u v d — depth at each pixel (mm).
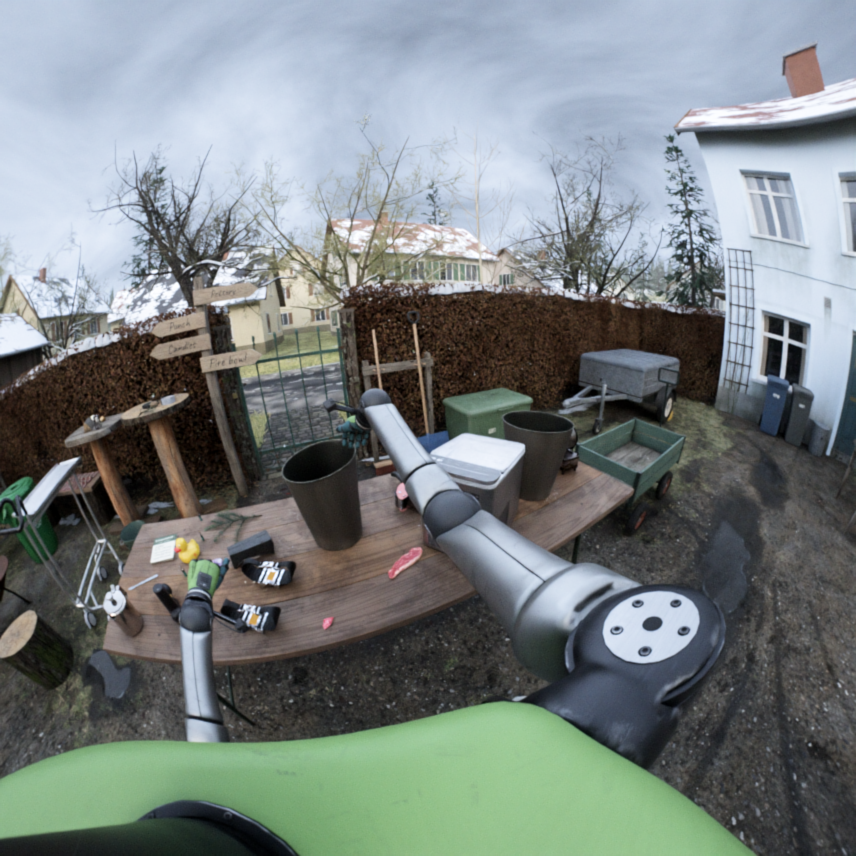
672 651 77
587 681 87
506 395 3001
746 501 1524
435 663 1026
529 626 166
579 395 3275
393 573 741
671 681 61
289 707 727
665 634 91
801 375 1921
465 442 1010
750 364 2886
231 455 2207
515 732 51
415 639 1158
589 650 111
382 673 974
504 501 772
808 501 988
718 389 3581
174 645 391
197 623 334
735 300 2915
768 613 514
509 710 62
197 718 156
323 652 1057
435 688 900
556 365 4077
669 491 1988
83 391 1547
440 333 3384
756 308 2550
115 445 1817
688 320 3981
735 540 1222
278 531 909
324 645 522
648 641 94
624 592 146
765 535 1078
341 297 3055
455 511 403
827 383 1285
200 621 342
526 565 229
